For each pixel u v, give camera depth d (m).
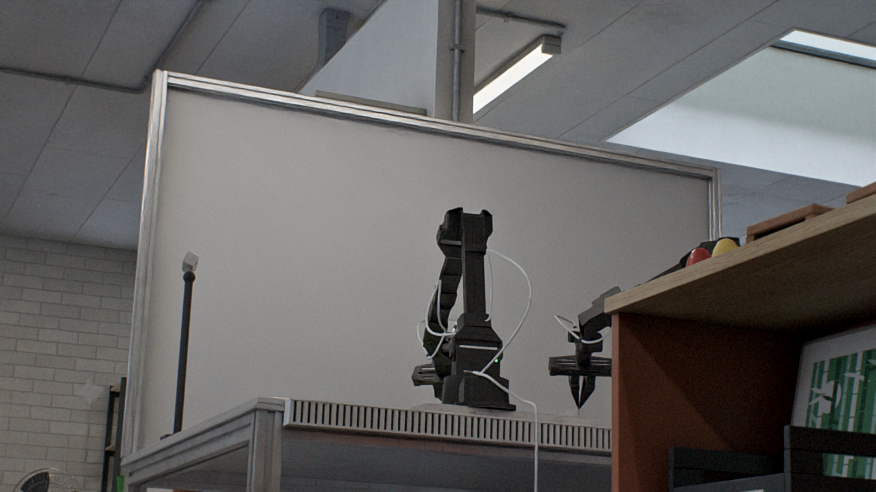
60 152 6.981
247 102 3.785
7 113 6.464
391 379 3.777
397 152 3.927
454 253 3.056
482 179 4.013
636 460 2.033
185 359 3.170
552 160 4.116
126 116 6.454
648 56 5.615
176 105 3.706
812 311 2.037
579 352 3.239
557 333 4.001
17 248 8.519
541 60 5.512
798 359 2.179
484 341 2.864
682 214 4.252
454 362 2.843
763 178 7.048
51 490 8.298
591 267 4.090
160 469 3.105
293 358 3.683
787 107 7.029
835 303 1.985
